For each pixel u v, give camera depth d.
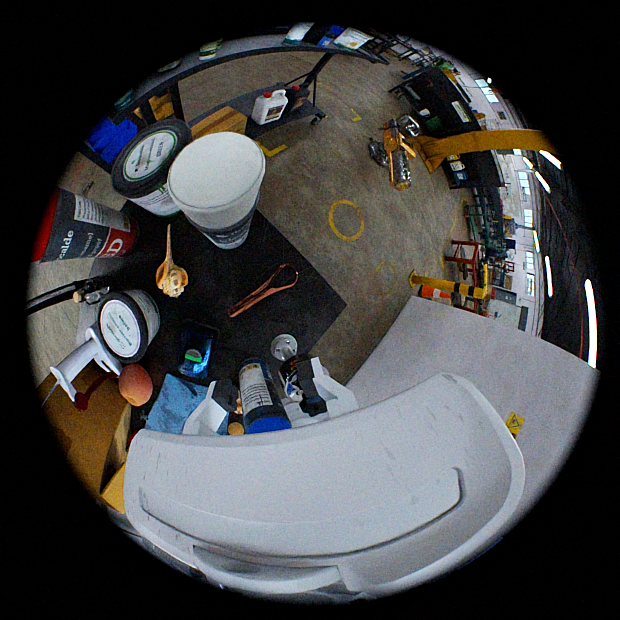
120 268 0.141
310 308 0.332
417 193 1.637
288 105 0.516
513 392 0.584
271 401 0.204
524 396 0.472
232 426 0.299
